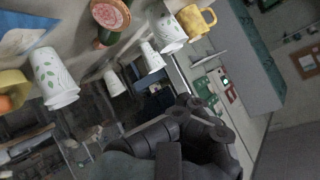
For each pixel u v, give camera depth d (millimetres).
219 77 2246
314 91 4028
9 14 261
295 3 3837
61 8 338
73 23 401
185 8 621
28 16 284
